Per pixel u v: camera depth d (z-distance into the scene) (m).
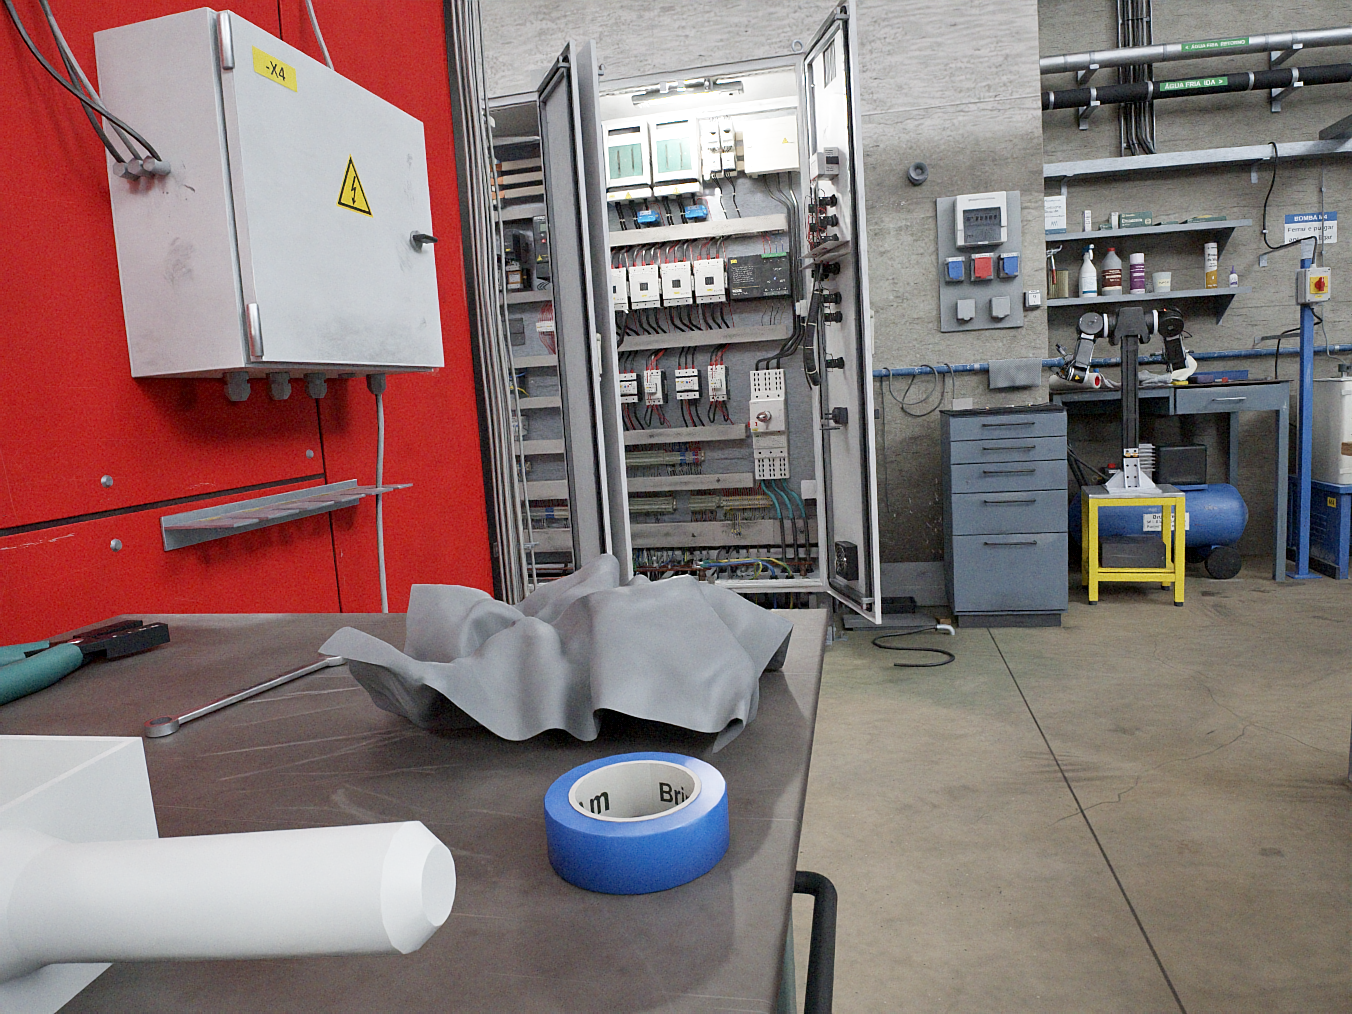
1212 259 4.015
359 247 0.869
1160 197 4.155
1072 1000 1.318
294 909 0.165
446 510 1.321
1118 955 1.413
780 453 3.569
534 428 3.907
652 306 3.569
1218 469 4.267
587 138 2.916
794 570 3.568
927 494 3.751
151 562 0.761
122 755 0.229
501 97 3.302
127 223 0.726
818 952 0.324
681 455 3.736
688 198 3.630
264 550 0.911
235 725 0.397
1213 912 1.502
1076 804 1.934
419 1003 0.201
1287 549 4.123
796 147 3.362
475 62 1.368
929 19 3.490
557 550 3.856
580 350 3.102
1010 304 3.559
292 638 0.552
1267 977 1.324
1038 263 3.534
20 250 0.643
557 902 0.240
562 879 0.252
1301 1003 1.260
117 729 0.399
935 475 3.733
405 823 0.175
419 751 0.355
